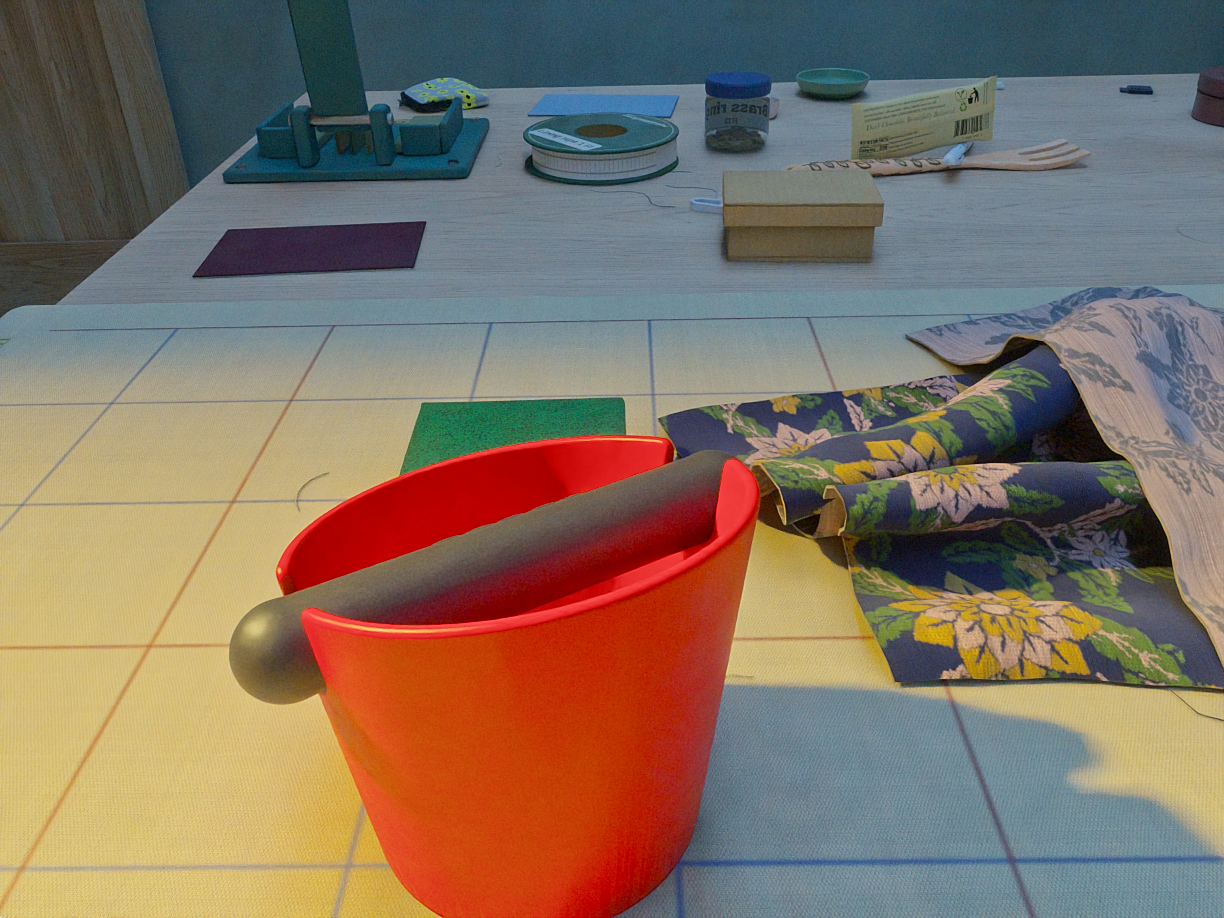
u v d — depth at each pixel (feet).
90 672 1.286
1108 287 2.119
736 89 3.338
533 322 2.161
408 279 2.562
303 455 1.722
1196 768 1.119
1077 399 1.552
